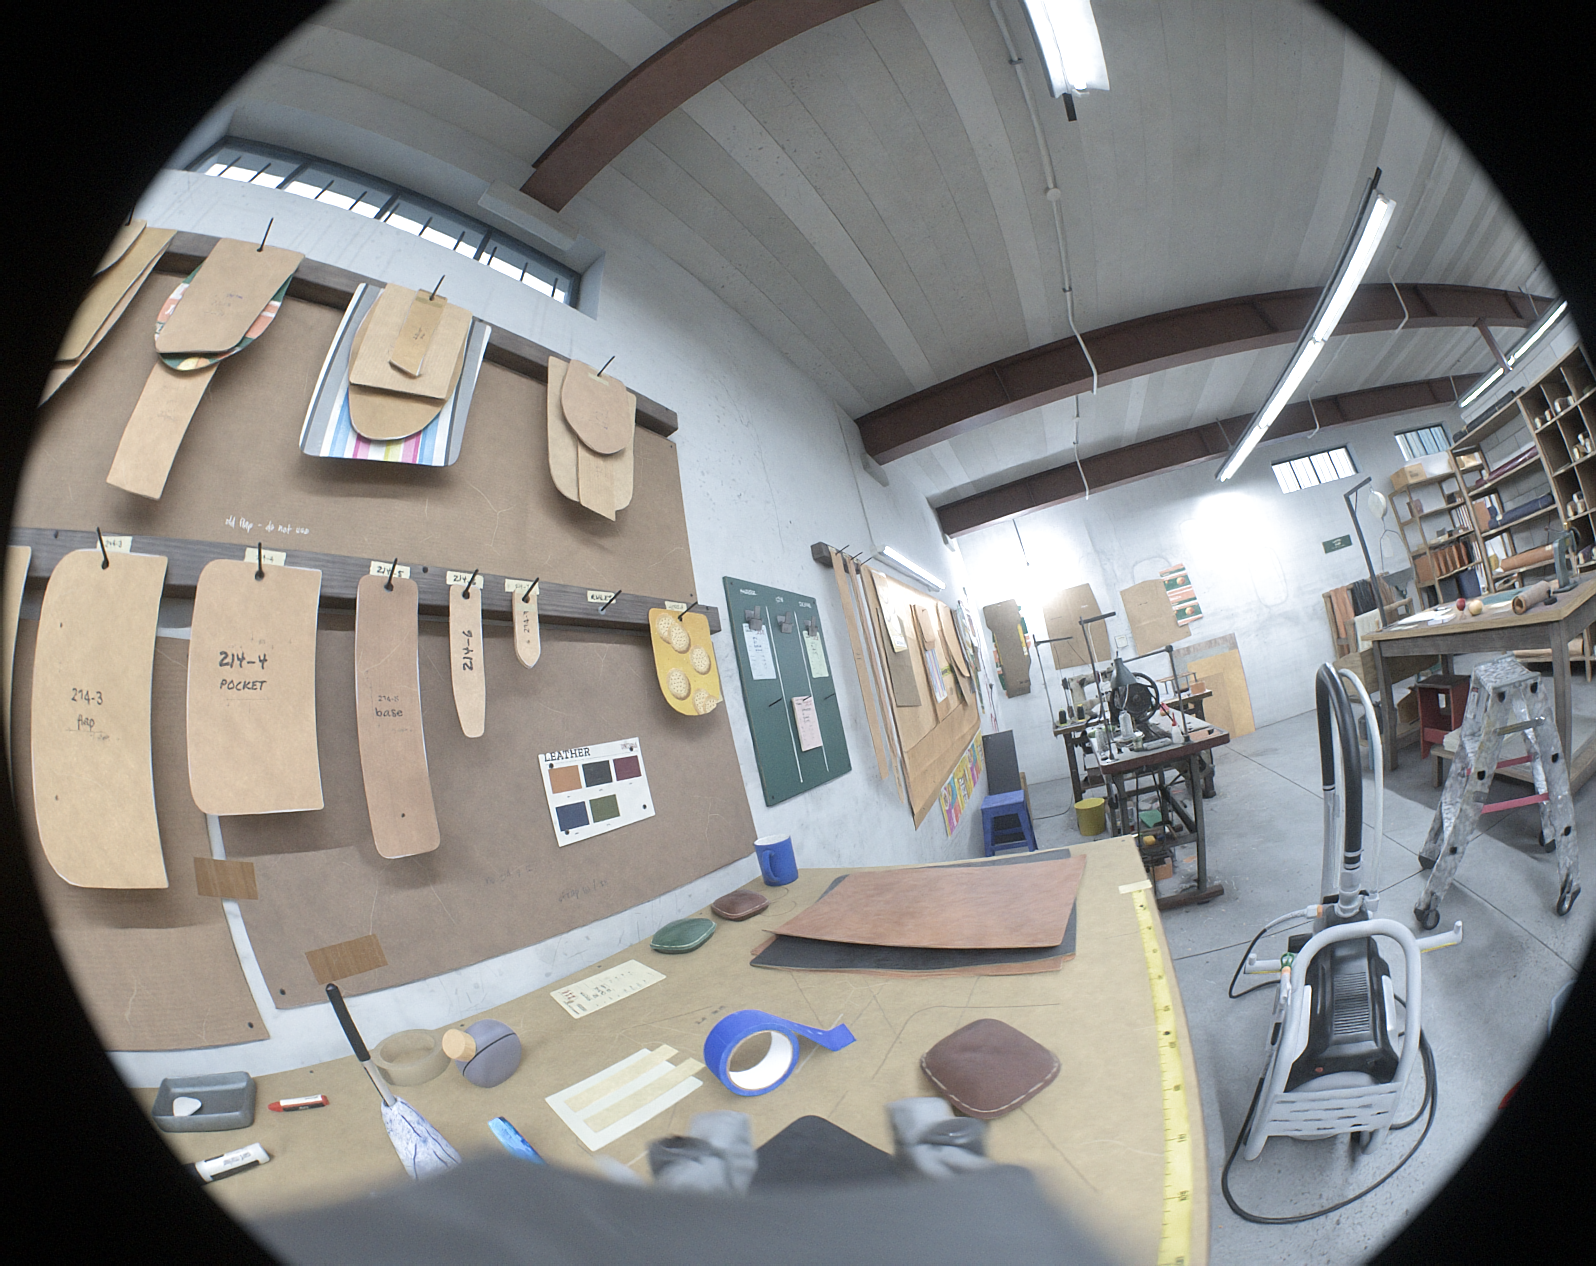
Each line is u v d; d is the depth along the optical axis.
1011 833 2.821
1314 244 0.816
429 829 0.411
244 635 0.240
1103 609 4.274
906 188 1.124
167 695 0.145
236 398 0.209
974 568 4.970
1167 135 0.639
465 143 0.465
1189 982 0.969
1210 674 3.641
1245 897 1.233
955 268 1.556
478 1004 0.401
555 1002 0.441
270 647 0.271
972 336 2.037
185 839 0.131
